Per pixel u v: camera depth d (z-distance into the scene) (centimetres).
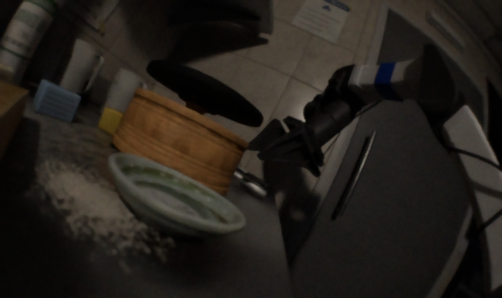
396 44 81.9
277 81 86.4
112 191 13.1
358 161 82.6
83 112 34.7
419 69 22.8
